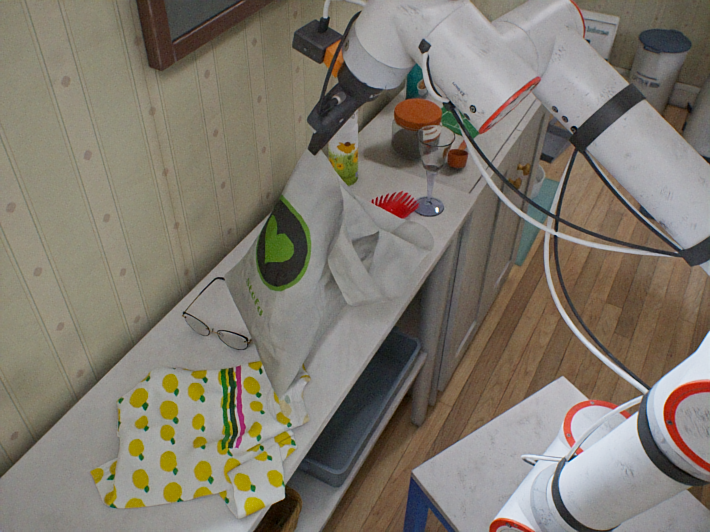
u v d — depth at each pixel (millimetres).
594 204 2733
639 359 2162
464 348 2034
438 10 658
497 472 1187
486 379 2097
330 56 784
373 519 1767
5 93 781
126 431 1000
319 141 865
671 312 2311
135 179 1029
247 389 1061
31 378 978
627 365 2144
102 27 873
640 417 714
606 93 701
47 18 796
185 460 985
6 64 769
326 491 1466
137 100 975
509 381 2093
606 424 1013
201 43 1017
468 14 661
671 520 1127
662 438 664
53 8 798
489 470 1190
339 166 1434
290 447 999
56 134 867
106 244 1022
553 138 3067
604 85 702
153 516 929
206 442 1006
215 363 1120
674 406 621
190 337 1159
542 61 699
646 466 709
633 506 763
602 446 783
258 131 1288
